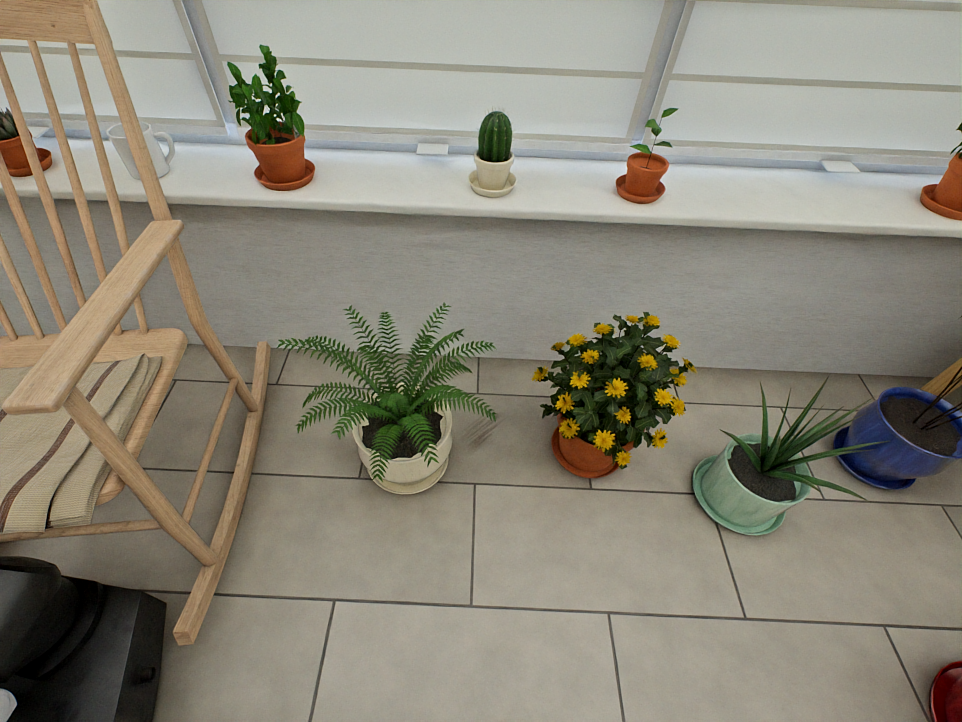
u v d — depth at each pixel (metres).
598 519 1.190
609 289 1.285
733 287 1.263
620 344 1.054
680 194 1.058
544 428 1.360
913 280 1.222
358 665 0.977
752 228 1.020
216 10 0.927
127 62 1.005
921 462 1.134
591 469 1.247
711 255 1.185
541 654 0.998
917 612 1.070
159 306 1.402
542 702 0.945
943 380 1.350
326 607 1.046
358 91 1.033
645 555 1.136
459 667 0.980
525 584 1.087
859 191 1.087
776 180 1.110
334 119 1.081
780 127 1.058
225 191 1.019
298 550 1.123
